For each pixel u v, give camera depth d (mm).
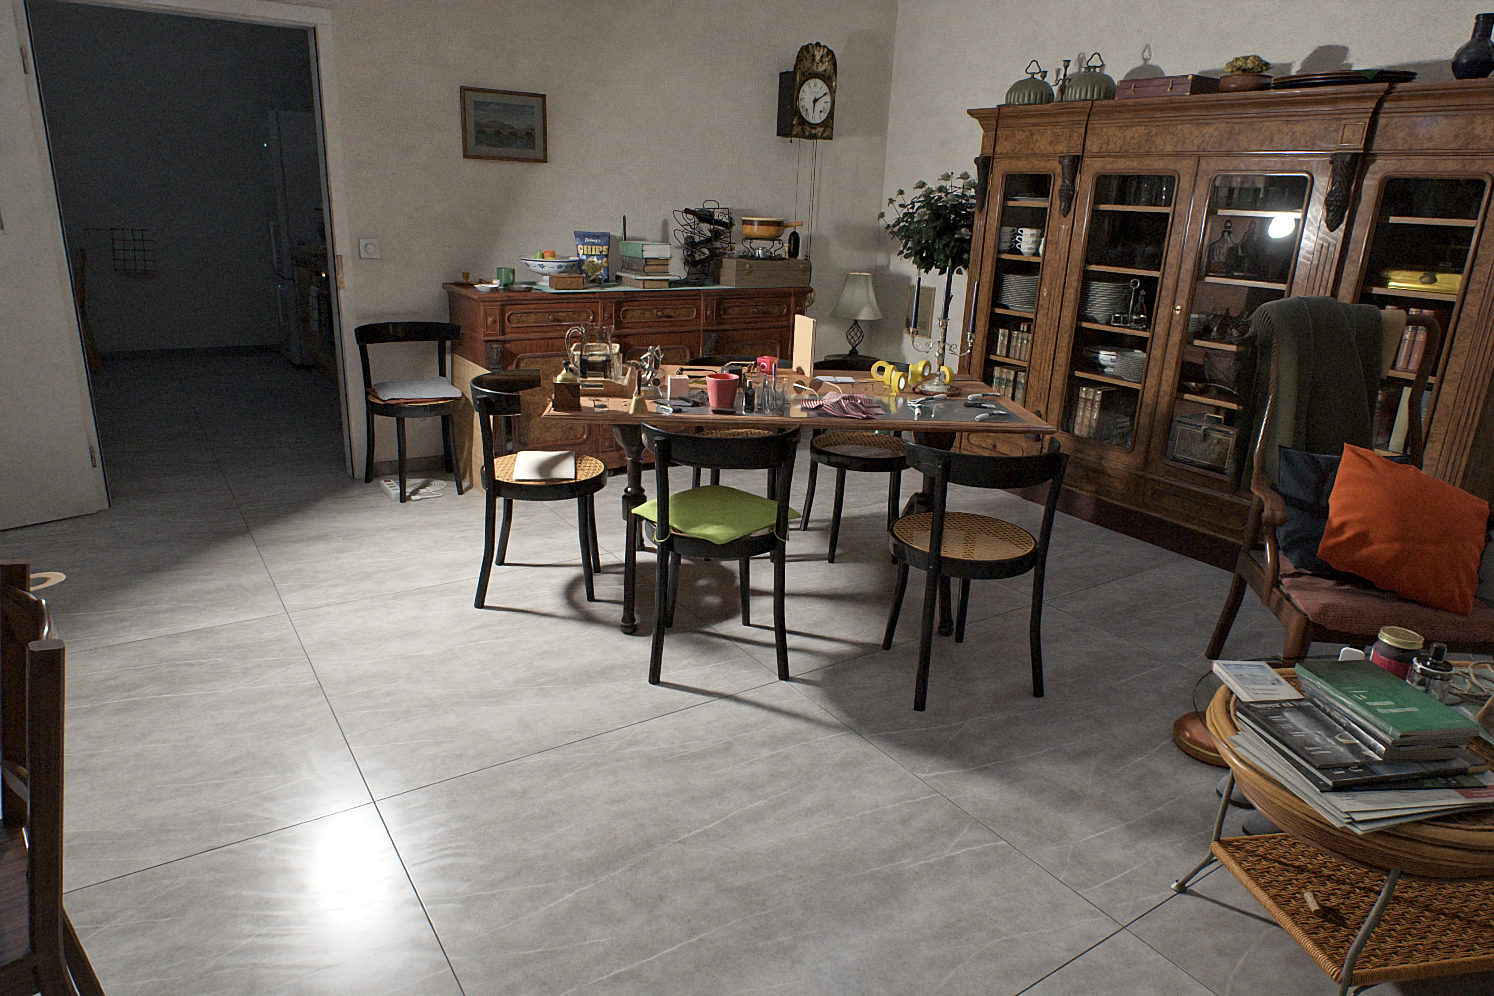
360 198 4283
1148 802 2346
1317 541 2662
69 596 3208
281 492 4363
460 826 2148
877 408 3078
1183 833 2234
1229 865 1916
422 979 1729
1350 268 3376
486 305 4217
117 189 6923
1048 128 4344
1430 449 3244
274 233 7067
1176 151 3837
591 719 2608
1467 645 2447
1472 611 2443
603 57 4726
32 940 1175
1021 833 2210
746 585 3150
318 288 5988
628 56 4796
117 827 2091
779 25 5224
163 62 6867
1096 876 2077
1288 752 1607
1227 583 3776
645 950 1820
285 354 7419
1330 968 1654
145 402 5945
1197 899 2019
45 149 3600
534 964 1775
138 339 7256
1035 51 4874
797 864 2075
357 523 4013
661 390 3216
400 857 2042
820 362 3880
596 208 4925
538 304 4370
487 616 3202
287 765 2342
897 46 5675
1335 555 2495
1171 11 4247
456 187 4504
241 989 1689
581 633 3110
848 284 5633
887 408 3091
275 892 1923
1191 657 3129
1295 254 3501
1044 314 4478
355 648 2943
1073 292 4341
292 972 1731
